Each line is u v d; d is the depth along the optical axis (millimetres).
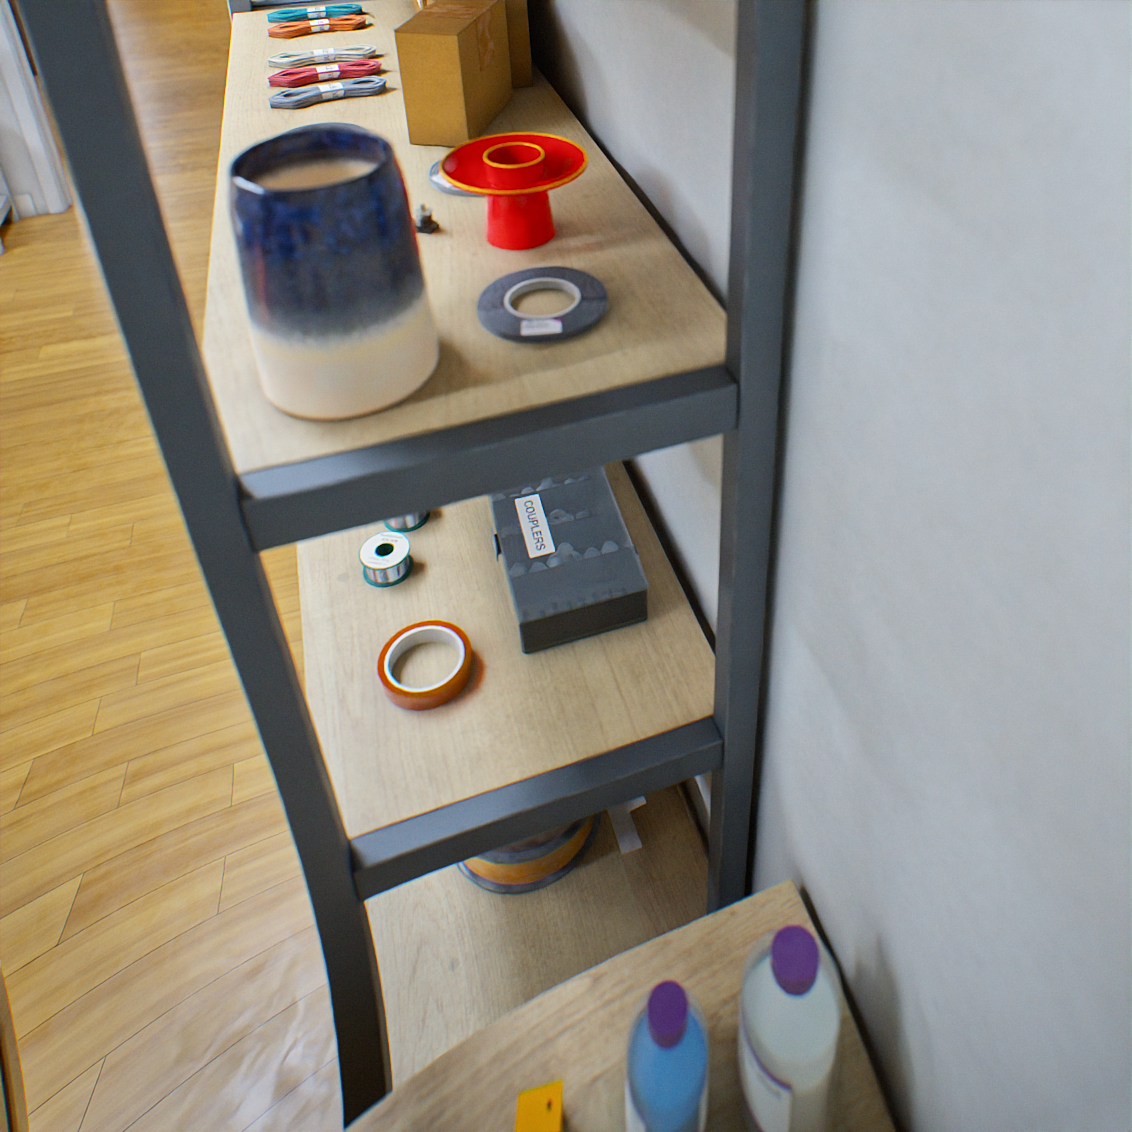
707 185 809
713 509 944
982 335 480
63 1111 1442
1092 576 431
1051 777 484
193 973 1513
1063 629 457
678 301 793
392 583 1049
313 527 613
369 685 937
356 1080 894
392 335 649
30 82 3521
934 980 653
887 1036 751
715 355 727
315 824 733
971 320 486
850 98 562
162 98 4809
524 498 1092
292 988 1485
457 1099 752
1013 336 457
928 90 488
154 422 535
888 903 704
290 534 609
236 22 1477
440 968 1066
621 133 1027
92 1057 1470
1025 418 459
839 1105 749
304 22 1433
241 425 648
